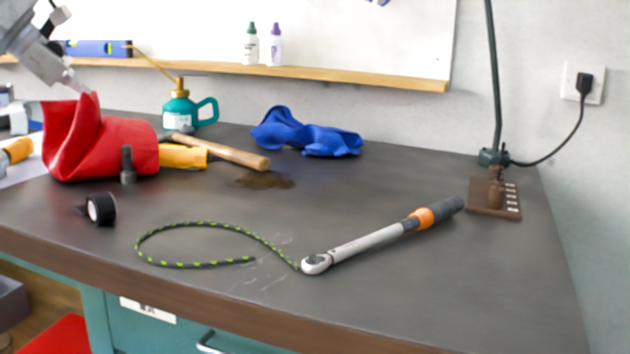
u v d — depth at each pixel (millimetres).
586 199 1011
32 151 904
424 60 1044
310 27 1117
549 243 629
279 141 1044
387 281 525
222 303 491
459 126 1076
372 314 462
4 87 1391
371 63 1090
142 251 563
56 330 1254
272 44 1090
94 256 546
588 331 1086
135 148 802
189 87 1307
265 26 1157
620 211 987
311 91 1183
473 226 680
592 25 907
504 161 969
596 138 968
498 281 528
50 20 699
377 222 682
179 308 517
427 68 1047
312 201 751
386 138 1148
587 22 909
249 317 483
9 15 630
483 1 979
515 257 587
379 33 1063
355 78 1002
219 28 1202
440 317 459
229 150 929
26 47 684
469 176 914
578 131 979
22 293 1419
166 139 1040
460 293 503
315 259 534
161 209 691
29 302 1531
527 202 786
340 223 674
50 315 1475
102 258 542
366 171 915
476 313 465
